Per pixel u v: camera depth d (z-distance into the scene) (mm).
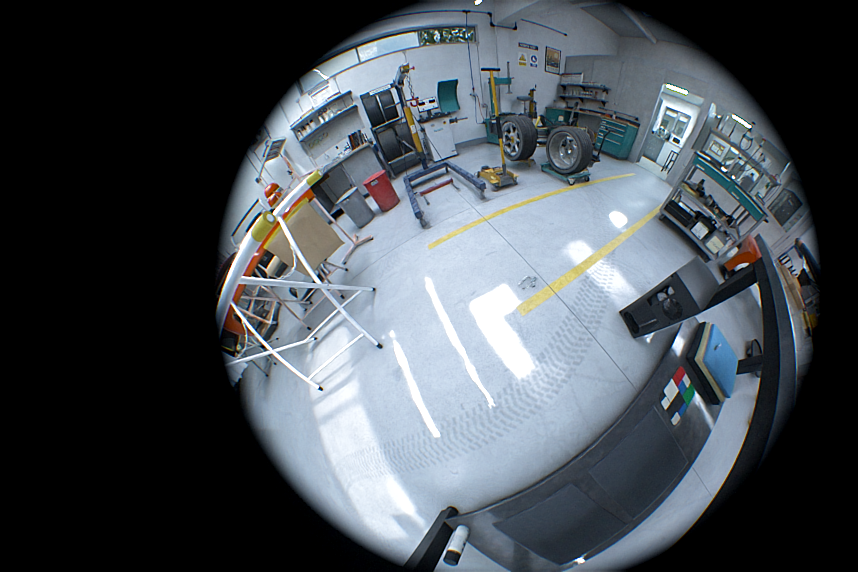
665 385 512
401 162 2252
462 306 894
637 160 2654
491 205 1386
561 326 832
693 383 481
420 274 1011
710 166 542
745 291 885
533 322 846
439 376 699
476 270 1016
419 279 990
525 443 542
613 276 987
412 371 700
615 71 1168
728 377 353
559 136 1358
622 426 452
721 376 371
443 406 623
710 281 414
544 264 1034
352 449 376
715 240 870
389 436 493
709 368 423
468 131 2540
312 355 636
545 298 914
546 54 1321
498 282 970
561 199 1442
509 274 998
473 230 1211
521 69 1614
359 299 912
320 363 622
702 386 457
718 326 737
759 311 712
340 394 551
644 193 1716
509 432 572
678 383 501
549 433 565
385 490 282
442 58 888
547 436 557
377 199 1324
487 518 241
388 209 1502
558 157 1637
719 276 999
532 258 1059
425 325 834
